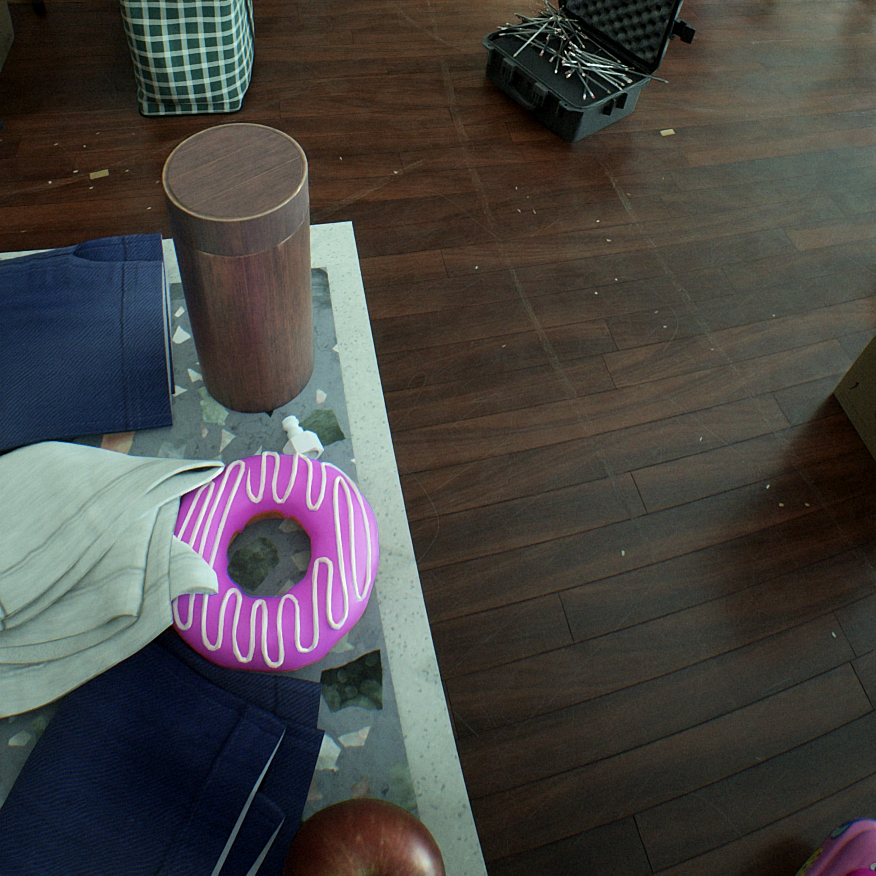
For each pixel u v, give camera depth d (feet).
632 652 3.511
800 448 4.576
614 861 2.733
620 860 2.738
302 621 0.986
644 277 5.595
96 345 1.365
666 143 6.937
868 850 2.368
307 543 1.172
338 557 1.061
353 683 1.012
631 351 5.042
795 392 4.919
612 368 4.914
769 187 6.625
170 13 5.705
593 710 3.271
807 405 4.844
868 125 7.630
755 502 4.251
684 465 4.404
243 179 1.102
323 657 1.035
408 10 8.191
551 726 3.195
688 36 6.670
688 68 8.028
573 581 3.779
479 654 3.430
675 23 6.732
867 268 5.956
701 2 9.298
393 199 5.897
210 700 0.928
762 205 6.419
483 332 5.014
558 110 6.560
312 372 1.431
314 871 0.688
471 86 7.236
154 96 6.090
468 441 4.367
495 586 3.712
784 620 3.699
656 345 5.107
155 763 0.845
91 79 6.526
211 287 1.122
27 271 1.449
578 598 3.709
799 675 3.467
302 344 1.316
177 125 6.217
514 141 6.667
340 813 0.761
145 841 0.777
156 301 1.479
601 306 5.323
